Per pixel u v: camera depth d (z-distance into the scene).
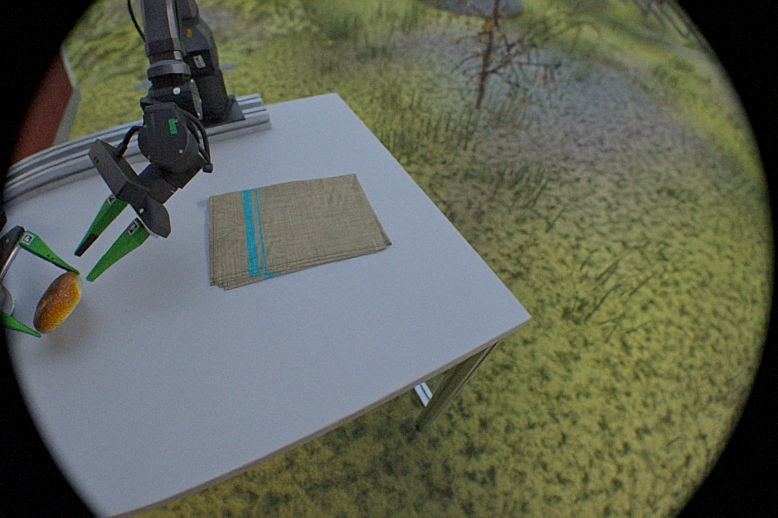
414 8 3.763
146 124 0.356
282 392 0.407
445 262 0.556
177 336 0.438
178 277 0.496
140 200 0.367
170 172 0.415
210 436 0.366
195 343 0.435
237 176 0.651
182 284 0.489
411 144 2.109
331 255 0.541
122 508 0.303
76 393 0.373
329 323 0.470
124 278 0.486
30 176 0.566
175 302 0.470
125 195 0.350
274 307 0.479
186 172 0.428
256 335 0.450
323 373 0.426
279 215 0.587
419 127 2.143
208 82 0.642
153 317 0.451
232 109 0.723
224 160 0.680
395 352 0.452
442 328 0.480
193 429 0.369
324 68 2.745
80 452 0.330
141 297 0.469
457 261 0.560
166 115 0.361
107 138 0.648
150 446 0.350
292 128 0.771
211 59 0.613
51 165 0.582
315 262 0.531
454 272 0.545
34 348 0.397
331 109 0.838
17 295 0.443
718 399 1.176
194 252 0.528
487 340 0.473
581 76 2.846
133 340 0.427
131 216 0.565
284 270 0.517
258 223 0.571
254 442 0.368
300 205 0.607
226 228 0.559
